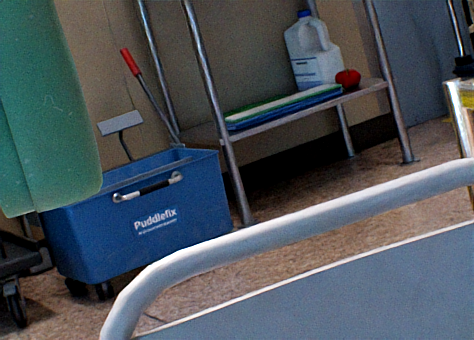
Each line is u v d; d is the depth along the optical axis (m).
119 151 4.865
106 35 4.821
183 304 3.855
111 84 4.839
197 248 1.014
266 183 5.112
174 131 4.576
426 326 1.067
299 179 5.066
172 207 4.166
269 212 4.676
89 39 4.795
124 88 4.860
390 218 4.159
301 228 1.025
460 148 1.552
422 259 1.059
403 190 1.042
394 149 5.126
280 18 5.105
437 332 1.069
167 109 4.867
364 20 5.257
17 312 4.039
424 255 1.058
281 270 3.924
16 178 0.142
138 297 0.997
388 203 1.040
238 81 5.046
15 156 0.140
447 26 5.510
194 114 4.979
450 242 1.059
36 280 4.628
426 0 5.462
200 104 4.987
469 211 3.989
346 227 4.198
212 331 1.020
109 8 4.820
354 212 1.034
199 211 4.213
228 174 5.045
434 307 1.066
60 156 0.141
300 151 5.165
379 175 4.770
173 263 1.007
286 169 5.144
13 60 0.133
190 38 4.957
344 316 1.053
